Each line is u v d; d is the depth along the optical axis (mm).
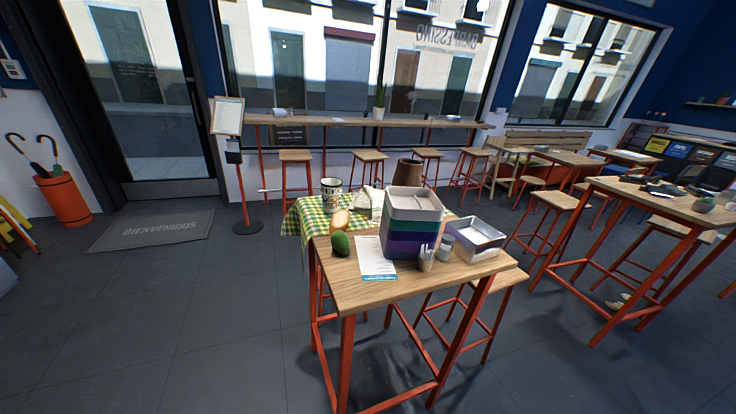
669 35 4166
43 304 1661
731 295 2328
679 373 1615
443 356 1579
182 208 2841
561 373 1549
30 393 1237
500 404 1369
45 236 2241
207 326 1622
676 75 4581
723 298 2283
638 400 1449
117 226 2438
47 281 1823
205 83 2399
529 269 2217
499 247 787
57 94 2092
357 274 677
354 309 588
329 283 641
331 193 900
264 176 3036
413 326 1612
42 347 1427
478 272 727
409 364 1517
